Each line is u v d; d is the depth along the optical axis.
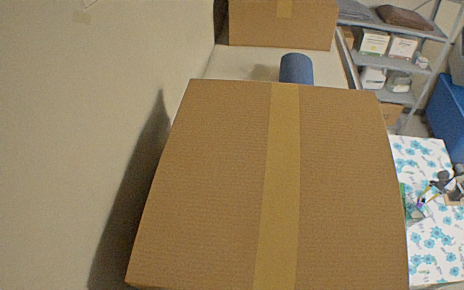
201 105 0.532
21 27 0.200
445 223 1.667
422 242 1.599
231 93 0.552
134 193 0.527
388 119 2.931
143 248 0.372
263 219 0.398
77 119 0.325
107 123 0.401
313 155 0.463
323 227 0.389
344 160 0.457
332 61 1.056
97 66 0.347
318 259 0.361
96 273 0.388
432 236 1.618
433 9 2.088
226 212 0.405
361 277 0.343
